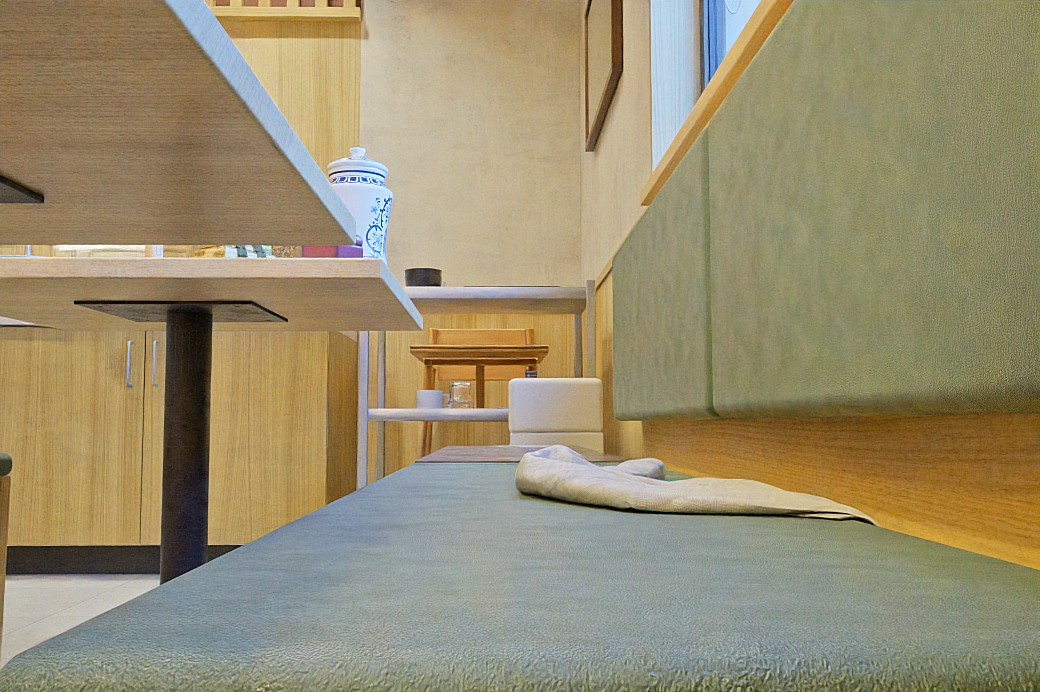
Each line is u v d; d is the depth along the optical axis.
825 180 0.780
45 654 0.217
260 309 1.635
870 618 0.250
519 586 0.300
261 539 0.427
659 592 0.289
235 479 3.214
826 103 0.778
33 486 3.199
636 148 2.429
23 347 3.234
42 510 3.194
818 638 0.227
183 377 1.657
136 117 0.630
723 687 0.211
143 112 0.620
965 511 0.684
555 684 0.211
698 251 1.268
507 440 3.937
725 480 0.709
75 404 3.223
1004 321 0.506
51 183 0.802
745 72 1.035
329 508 0.577
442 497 0.662
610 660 0.215
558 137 4.039
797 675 0.213
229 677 0.211
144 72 0.549
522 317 3.977
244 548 0.394
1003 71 0.507
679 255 1.399
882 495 0.831
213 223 0.963
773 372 0.926
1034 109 0.478
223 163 0.741
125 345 3.241
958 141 0.556
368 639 0.226
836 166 0.755
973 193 0.538
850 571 0.329
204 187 0.816
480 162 4.024
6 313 1.742
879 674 0.213
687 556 0.367
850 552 0.377
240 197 0.853
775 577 0.316
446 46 4.059
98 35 0.497
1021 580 0.310
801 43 0.841
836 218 0.755
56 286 1.402
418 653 0.218
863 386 0.699
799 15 0.847
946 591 0.290
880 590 0.292
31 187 0.815
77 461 3.208
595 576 0.319
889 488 0.816
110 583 3.065
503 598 0.279
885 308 0.660
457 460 1.259
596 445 2.275
